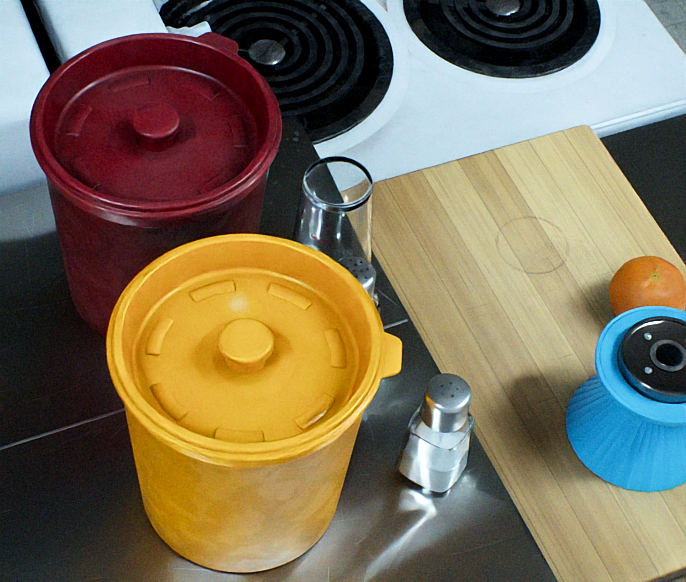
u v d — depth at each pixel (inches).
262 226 49.23
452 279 53.69
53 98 42.61
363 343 38.88
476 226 55.10
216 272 40.33
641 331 47.88
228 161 42.55
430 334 52.31
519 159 57.03
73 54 48.76
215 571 42.30
